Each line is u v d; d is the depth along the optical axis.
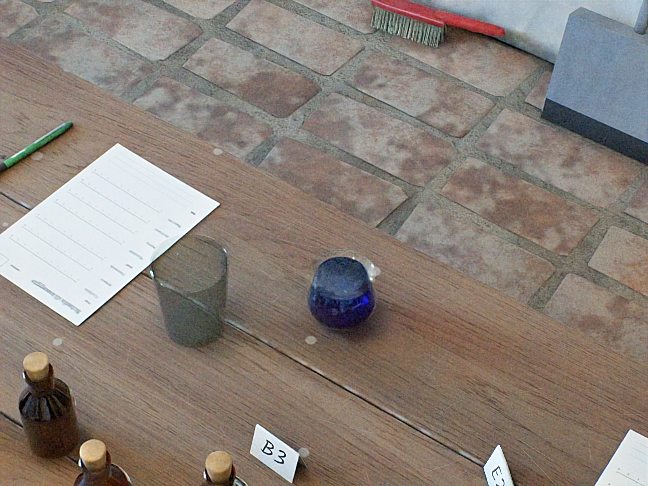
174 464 1.294
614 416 1.330
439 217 2.552
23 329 1.400
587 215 2.554
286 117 2.731
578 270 2.470
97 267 1.453
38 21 2.924
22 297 1.427
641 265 2.475
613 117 2.639
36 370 1.220
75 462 1.302
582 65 2.633
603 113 2.648
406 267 1.454
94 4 2.958
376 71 2.817
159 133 1.587
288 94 2.771
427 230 2.531
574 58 2.637
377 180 2.613
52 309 1.417
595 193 2.592
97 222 1.495
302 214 1.504
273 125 2.716
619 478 1.283
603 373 1.364
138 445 1.308
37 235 1.482
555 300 2.422
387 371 1.365
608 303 2.417
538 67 2.829
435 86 2.787
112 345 1.386
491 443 1.310
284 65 2.833
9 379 1.359
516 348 1.384
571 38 2.624
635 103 2.603
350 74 2.815
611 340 2.364
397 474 1.287
